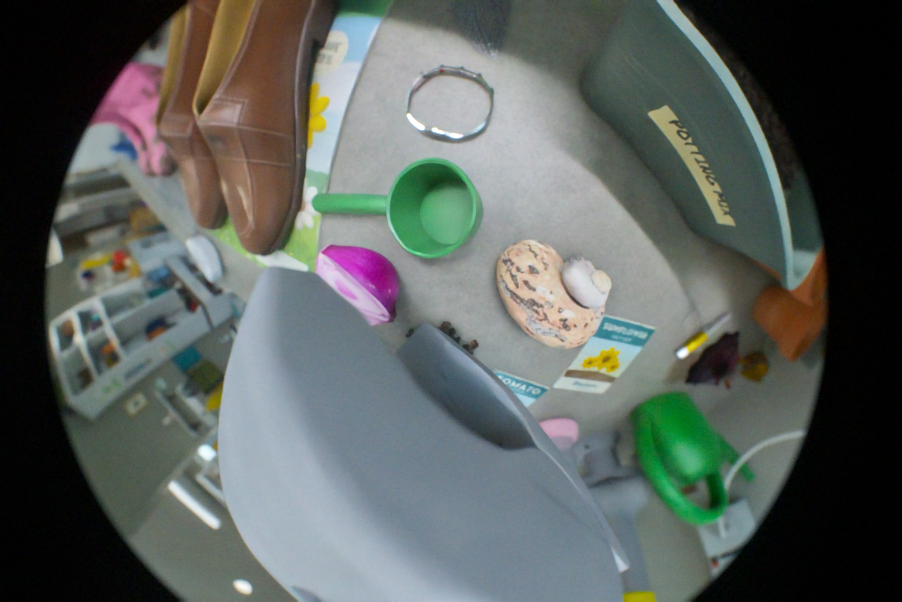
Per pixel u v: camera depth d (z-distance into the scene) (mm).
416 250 116
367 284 118
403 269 171
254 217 127
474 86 89
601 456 222
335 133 116
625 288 133
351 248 129
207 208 141
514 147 106
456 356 84
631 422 205
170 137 66
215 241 209
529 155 106
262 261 199
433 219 138
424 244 129
